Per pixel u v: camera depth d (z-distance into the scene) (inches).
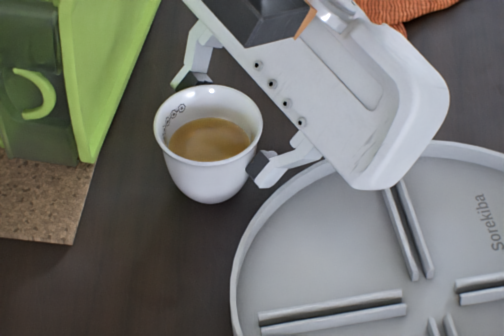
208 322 33.76
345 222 34.99
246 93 38.56
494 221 34.93
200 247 35.21
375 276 33.92
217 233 35.48
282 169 35.00
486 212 35.11
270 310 32.91
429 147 36.07
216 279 34.57
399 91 32.28
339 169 33.36
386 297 33.18
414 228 34.44
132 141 37.52
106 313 33.99
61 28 33.19
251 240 34.58
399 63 32.32
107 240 35.41
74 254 35.15
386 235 34.71
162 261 34.95
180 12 40.66
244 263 34.25
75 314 33.99
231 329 33.62
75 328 33.73
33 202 36.07
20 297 34.34
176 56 39.52
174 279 34.59
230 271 34.71
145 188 36.47
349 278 33.90
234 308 32.82
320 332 32.92
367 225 34.92
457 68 39.00
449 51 39.43
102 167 36.95
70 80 34.20
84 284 34.55
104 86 37.40
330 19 33.17
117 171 36.86
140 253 35.12
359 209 35.25
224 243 35.27
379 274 33.96
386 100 32.73
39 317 33.95
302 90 33.83
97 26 35.90
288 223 35.01
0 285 34.58
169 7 40.80
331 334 32.88
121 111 38.22
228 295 34.25
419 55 33.98
